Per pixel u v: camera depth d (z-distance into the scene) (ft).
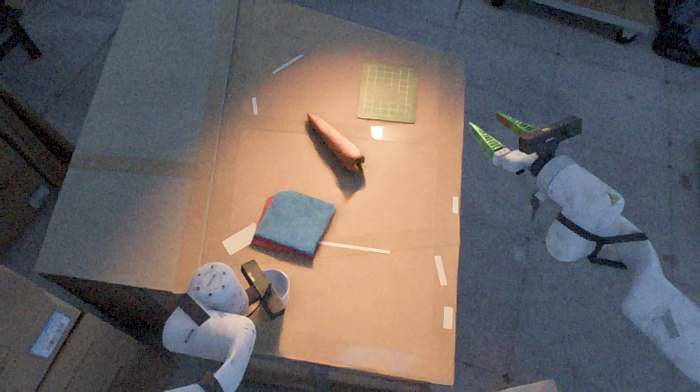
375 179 4.066
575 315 5.369
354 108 4.478
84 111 6.814
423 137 4.307
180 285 3.524
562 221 2.525
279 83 4.630
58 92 7.000
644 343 5.211
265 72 4.704
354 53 4.866
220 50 4.831
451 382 3.214
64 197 3.903
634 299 2.264
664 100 7.129
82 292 4.033
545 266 5.678
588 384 4.979
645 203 6.164
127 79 4.607
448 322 3.427
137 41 4.890
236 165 4.117
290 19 5.126
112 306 4.415
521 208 6.092
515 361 5.095
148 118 4.355
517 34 7.833
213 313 2.326
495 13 8.103
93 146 4.179
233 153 4.180
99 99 4.467
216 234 3.766
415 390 3.651
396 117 4.417
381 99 4.530
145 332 5.188
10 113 5.053
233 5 5.206
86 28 7.744
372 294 3.534
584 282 5.578
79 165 4.065
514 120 3.068
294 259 3.665
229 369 2.091
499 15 8.077
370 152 4.214
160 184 3.984
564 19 8.062
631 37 7.630
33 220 5.880
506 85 7.219
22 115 5.356
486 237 5.868
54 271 3.564
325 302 3.496
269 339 3.344
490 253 5.756
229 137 4.271
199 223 3.797
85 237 3.716
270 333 3.366
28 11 7.957
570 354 5.140
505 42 7.724
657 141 6.710
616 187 6.286
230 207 3.896
